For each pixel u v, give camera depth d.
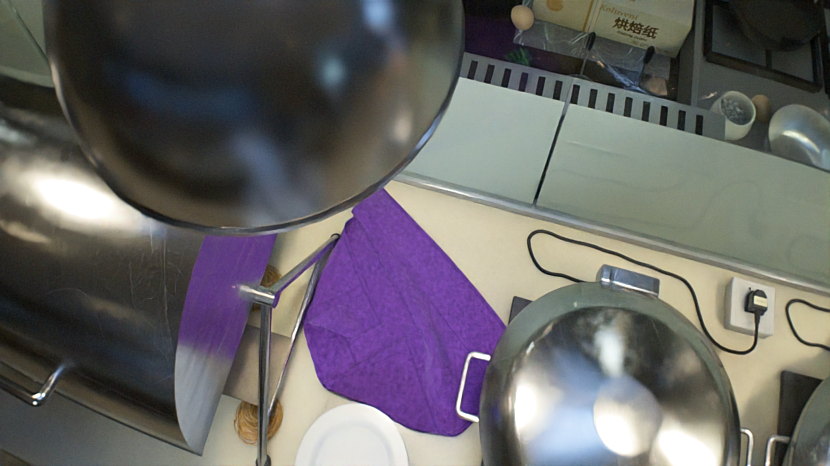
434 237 1.153
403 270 1.109
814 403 0.899
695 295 1.101
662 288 1.113
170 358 0.639
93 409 0.774
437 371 1.029
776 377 1.045
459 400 0.940
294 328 1.006
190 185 0.302
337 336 1.068
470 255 1.138
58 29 0.276
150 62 0.261
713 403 0.860
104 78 0.271
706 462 0.825
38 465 0.974
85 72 0.275
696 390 0.864
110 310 0.644
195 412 0.715
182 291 0.634
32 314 0.665
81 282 0.647
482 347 1.064
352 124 0.303
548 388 0.864
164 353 0.640
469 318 1.085
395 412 1.012
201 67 0.262
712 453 0.831
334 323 1.058
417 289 1.099
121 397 0.681
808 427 0.879
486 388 0.912
